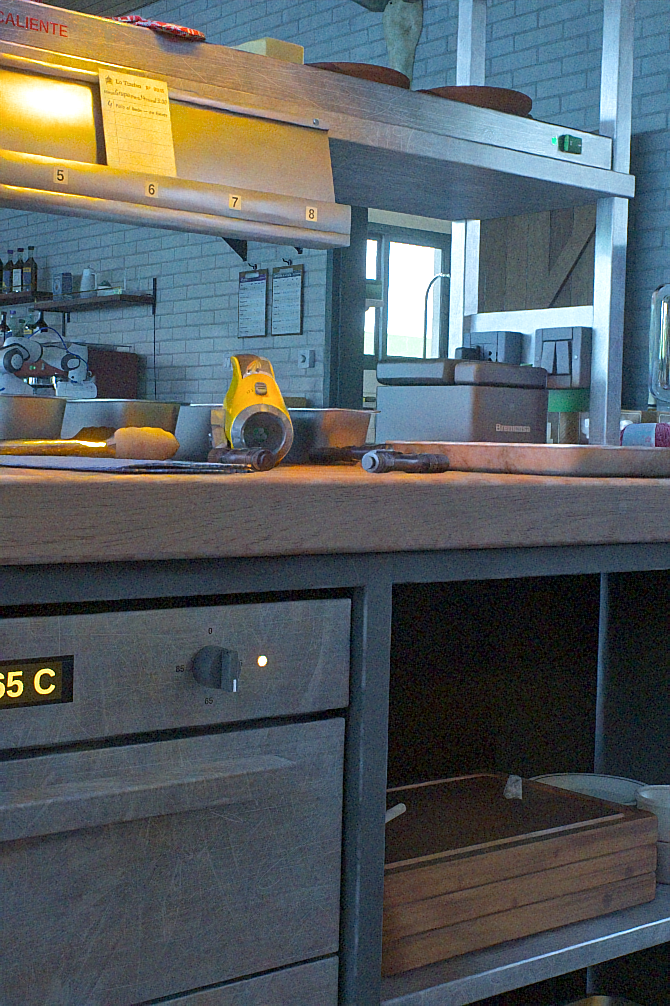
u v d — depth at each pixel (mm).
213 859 1107
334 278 6474
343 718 1183
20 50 1319
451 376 1812
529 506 1251
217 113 1446
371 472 1269
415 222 8571
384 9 6086
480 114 1702
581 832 1427
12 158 1265
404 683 1722
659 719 1878
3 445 1335
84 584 1014
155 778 1045
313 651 1159
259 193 1433
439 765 1765
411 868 1289
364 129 1579
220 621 1100
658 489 1361
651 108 5091
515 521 1241
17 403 1426
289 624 1142
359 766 1186
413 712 1734
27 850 1007
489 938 1348
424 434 1835
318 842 1172
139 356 7735
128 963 1064
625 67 1860
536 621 1862
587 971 1975
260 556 1109
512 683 1839
